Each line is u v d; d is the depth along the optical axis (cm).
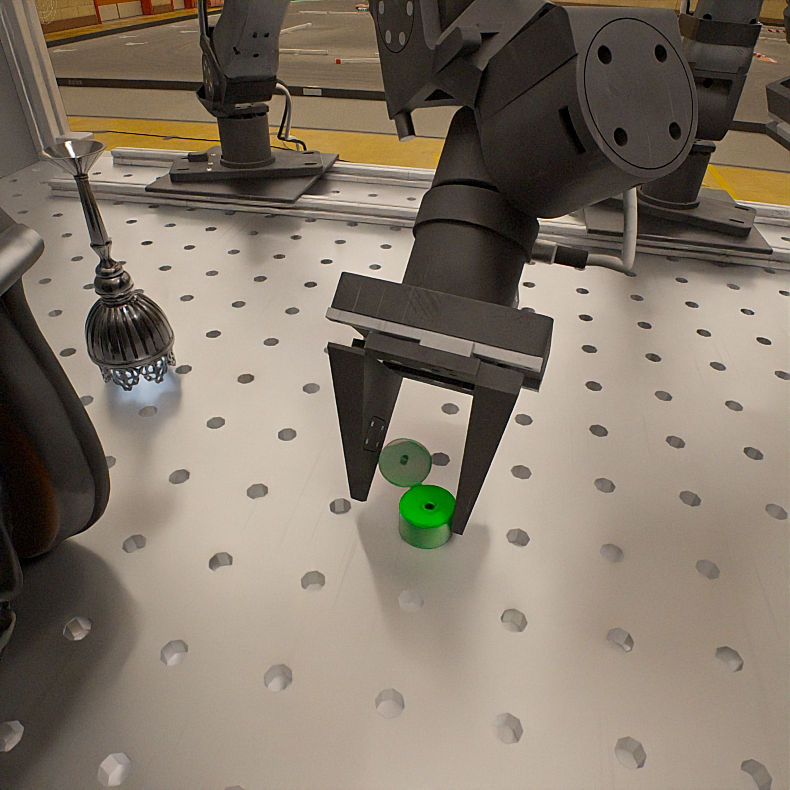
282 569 28.8
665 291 53.4
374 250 59.0
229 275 54.0
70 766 21.4
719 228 58.7
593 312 49.9
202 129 387.4
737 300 52.4
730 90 51.8
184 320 47.5
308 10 1218.8
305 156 72.7
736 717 23.3
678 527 31.4
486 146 23.4
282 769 21.7
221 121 65.9
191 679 24.3
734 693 24.1
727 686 24.4
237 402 39.2
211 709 23.4
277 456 35.2
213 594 27.6
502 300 26.1
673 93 20.3
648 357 45.3
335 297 26.2
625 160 19.5
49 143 80.4
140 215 65.8
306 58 649.4
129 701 23.5
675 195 60.2
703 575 30.3
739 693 24.1
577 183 21.2
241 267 55.4
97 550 29.4
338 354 26.0
